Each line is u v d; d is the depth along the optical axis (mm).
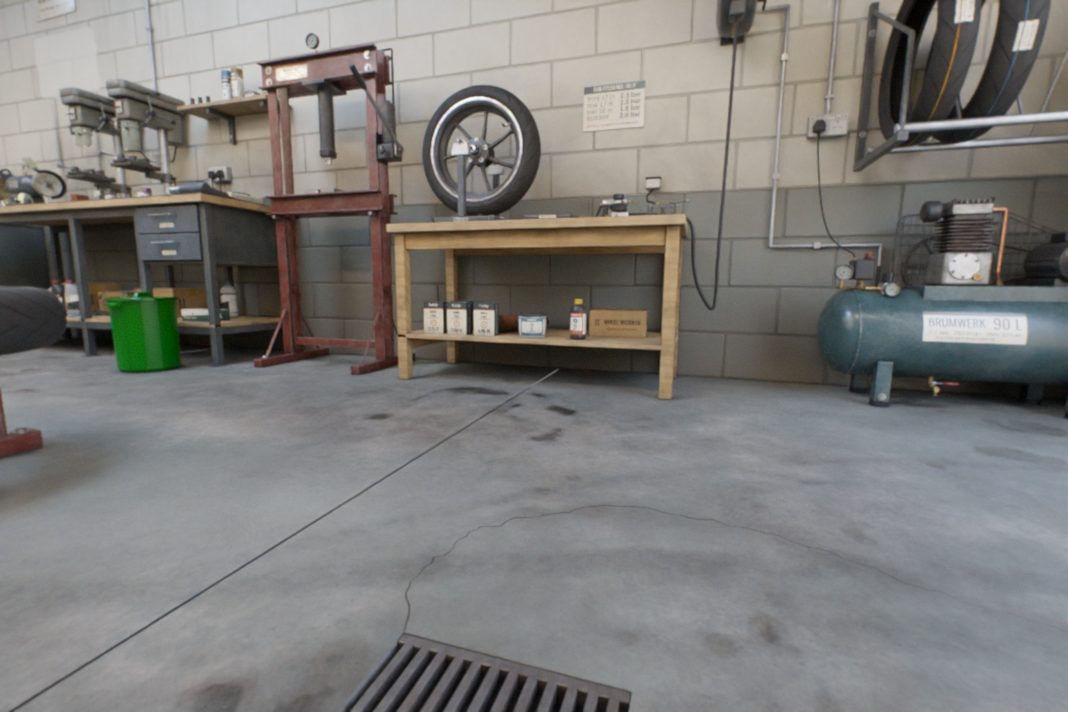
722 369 2424
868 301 1872
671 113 2338
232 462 1248
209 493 1065
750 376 2385
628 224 1888
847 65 2099
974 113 1626
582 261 2565
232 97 2979
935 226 1915
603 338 2182
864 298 1885
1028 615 691
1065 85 1893
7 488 1083
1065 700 549
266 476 1161
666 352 1937
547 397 1988
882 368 1858
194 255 2570
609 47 2384
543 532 910
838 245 2072
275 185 2686
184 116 3260
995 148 1984
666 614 687
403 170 2815
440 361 2872
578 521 953
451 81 2656
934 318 1781
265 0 2948
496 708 534
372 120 2450
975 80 1974
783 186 2234
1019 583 766
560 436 1482
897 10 2021
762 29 2178
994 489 1120
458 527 926
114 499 1033
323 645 623
